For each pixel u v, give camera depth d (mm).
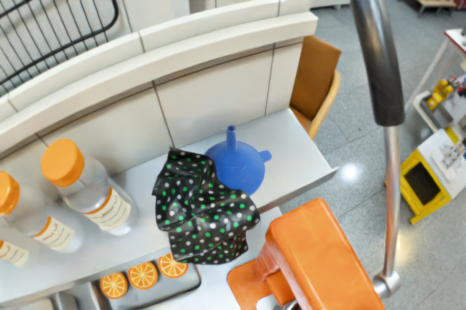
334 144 1851
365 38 160
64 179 209
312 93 1297
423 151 1278
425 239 1491
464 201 1610
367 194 1666
